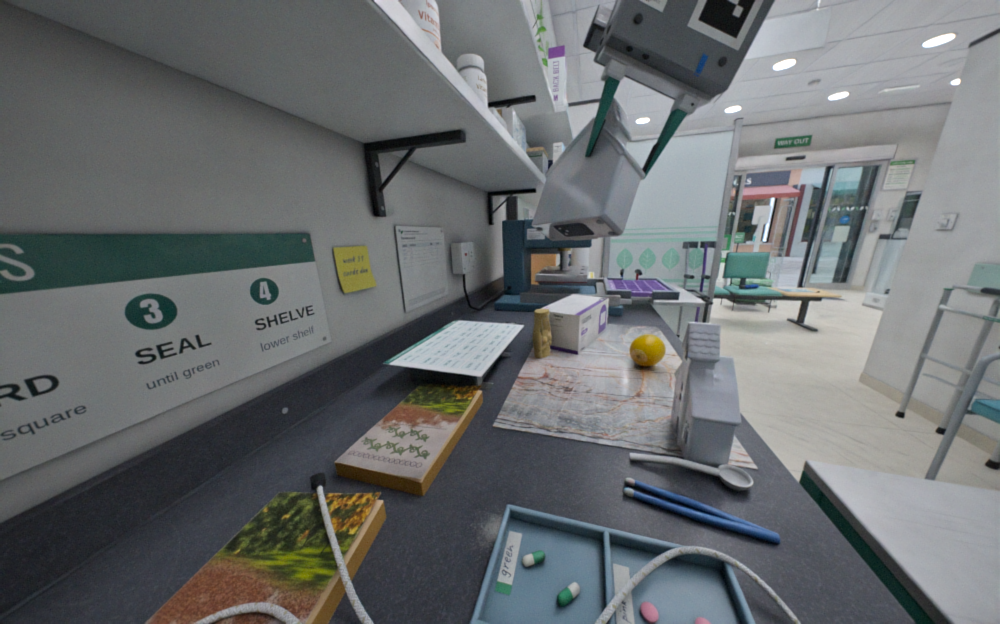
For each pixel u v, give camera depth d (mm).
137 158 261
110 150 246
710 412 292
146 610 202
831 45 2886
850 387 2096
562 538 238
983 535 286
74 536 228
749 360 2570
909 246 1880
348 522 234
